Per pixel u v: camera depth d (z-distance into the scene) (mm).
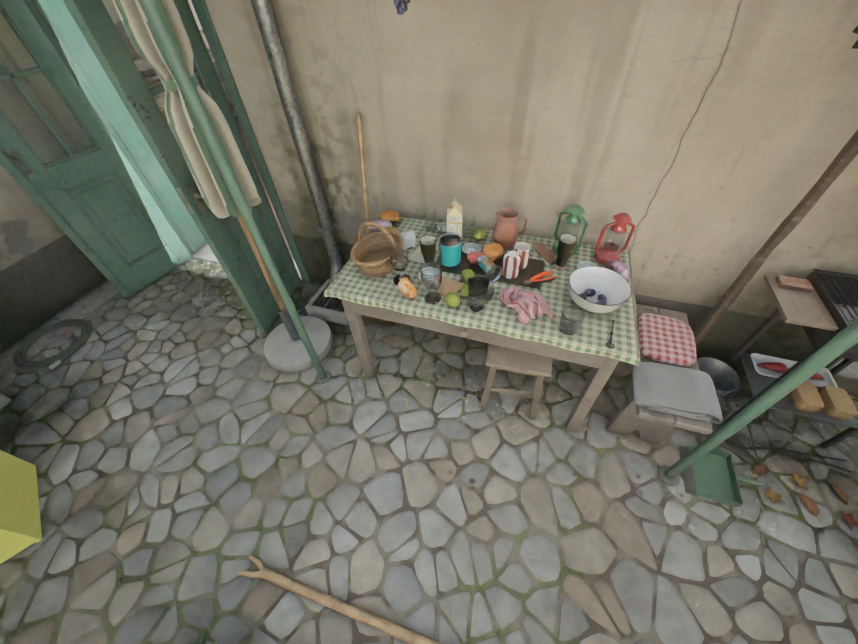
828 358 966
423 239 1584
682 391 1453
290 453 1850
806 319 1350
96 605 1431
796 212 1317
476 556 1504
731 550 1475
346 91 1668
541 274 1602
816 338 1406
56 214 2232
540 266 1665
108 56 1284
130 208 2590
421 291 1578
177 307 2684
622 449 1796
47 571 1519
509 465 1764
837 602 1347
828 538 1491
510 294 1515
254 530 1609
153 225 2760
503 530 1567
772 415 1884
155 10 899
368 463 1798
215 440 1918
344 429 1934
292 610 1401
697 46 1179
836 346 939
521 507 1633
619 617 1345
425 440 1871
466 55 1412
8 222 2326
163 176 2774
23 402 2131
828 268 1530
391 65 1526
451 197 1889
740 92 1225
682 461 1566
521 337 1402
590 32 1243
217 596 1441
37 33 1924
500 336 1488
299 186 2171
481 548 1524
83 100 2177
